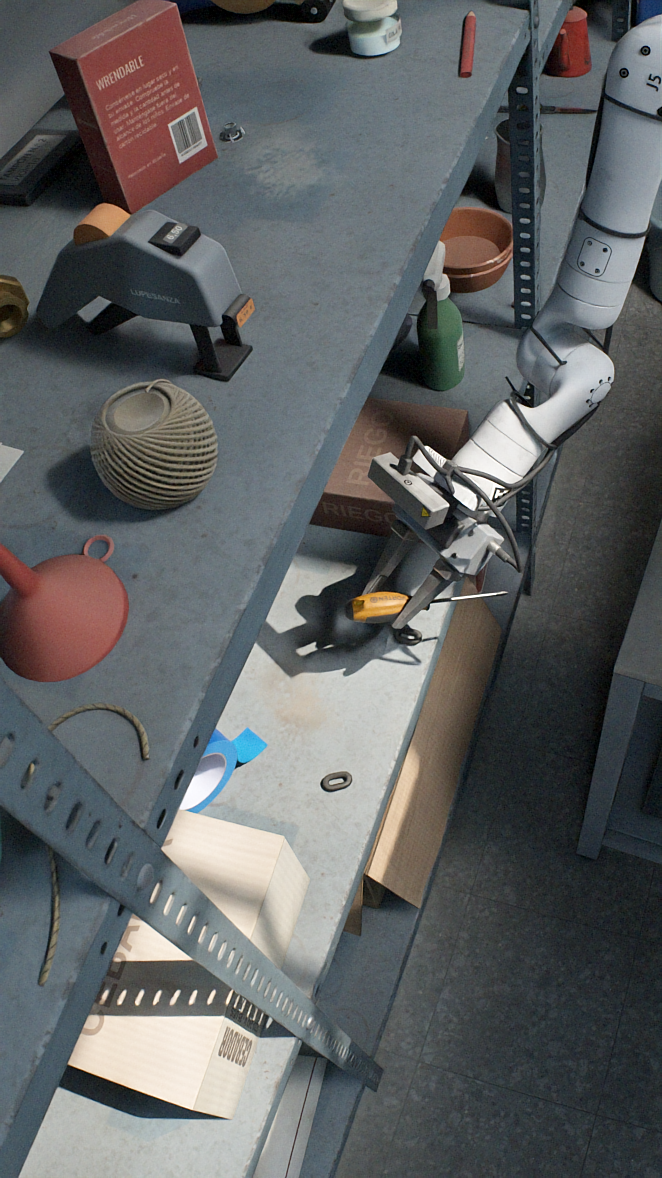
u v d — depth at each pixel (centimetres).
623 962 152.5
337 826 103.6
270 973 77.6
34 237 86.0
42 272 82.3
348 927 142.1
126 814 48.3
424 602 104.3
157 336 74.4
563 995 151.0
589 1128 138.1
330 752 108.9
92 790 44.5
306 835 103.5
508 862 165.8
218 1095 81.8
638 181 79.5
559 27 117.5
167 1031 79.8
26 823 39.6
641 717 162.0
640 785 155.0
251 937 84.3
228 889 86.8
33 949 47.5
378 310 72.3
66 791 42.3
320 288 74.9
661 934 154.1
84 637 56.7
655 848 149.6
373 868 134.6
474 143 87.6
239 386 69.6
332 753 108.8
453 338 131.6
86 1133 87.7
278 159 87.2
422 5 103.5
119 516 64.0
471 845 168.6
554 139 174.4
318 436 65.5
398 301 75.0
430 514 90.5
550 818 169.3
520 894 162.1
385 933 146.4
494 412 99.0
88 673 57.1
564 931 157.2
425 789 147.0
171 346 73.4
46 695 56.6
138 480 59.8
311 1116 130.2
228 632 57.3
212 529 62.1
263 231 80.6
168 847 90.0
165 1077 77.5
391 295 73.3
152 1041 79.4
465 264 151.5
